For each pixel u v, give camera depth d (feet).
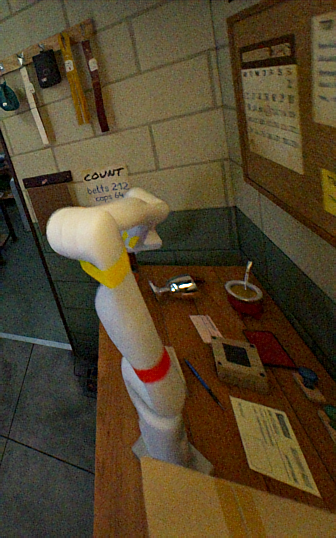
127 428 2.182
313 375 1.961
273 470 1.732
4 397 5.199
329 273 1.841
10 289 8.304
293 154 1.860
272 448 1.822
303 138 1.726
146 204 1.789
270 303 2.773
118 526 1.723
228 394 2.179
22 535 3.446
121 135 3.559
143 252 4.044
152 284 3.283
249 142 2.457
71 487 3.717
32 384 5.262
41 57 3.404
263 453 1.814
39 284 8.079
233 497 1.285
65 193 4.057
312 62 1.511
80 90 3.383
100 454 2.084
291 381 2.127
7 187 15.675
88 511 3.457
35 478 3.929
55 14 3.363
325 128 1.525
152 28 2.993
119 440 2.127
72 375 5.175
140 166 3.601
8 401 5.102
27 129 4.120
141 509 1.759
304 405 1.974
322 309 2.018
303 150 1.752
